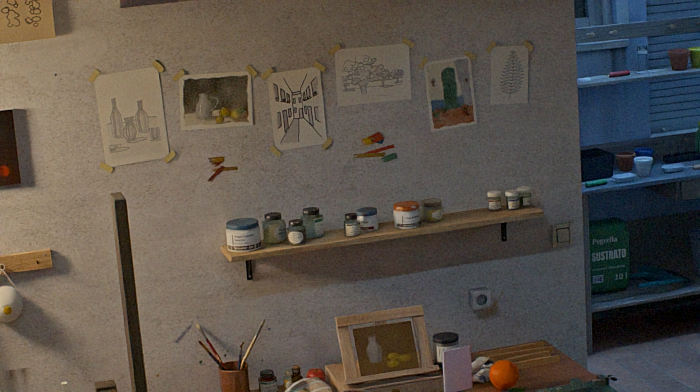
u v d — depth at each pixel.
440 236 5.206
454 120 5.135
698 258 7.843
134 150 4.833
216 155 4.917
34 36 4.651
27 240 4.789
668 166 7.611
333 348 5.172
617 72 7.643
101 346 4.930
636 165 7.528
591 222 7.663
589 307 7.478
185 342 5.012
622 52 7.821
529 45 5.160
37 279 4.823
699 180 7.520
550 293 5.375
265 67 4.907
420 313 5.019
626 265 7.696
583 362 5.472
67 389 4.881
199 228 4.949
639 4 7.796
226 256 4.898
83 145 4.782
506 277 5.311
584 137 7.852
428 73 5.074
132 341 2.813
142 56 4.782
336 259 5.110
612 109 7.868
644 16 7.818
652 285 7.611
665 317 8.016
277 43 4.903
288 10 4.892
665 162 7.812
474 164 5.190
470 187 5.202
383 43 5.008
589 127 7.849
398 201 5.135
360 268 5.142
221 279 5.005
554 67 5.206
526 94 5.194
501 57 5.140
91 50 4.730
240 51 4.872
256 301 5.056
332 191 5.058
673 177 7.466
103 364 4.944
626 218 8.020
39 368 4.882
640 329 7.857
